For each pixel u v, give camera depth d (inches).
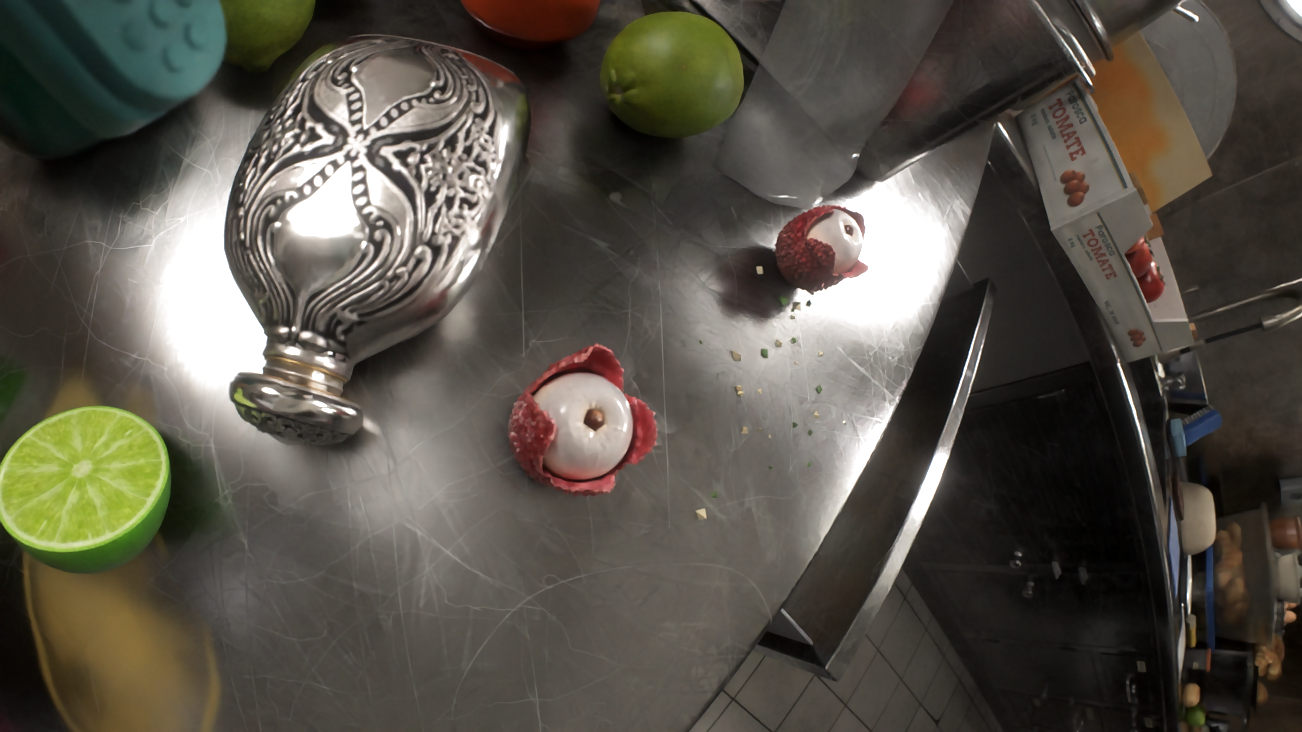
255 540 4.51
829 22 8.00
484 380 5.97
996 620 42.51
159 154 4.88
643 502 6.32
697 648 6.06
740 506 6.84
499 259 6.44
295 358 4.06
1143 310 17.32
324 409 4.01
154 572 3.90
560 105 7.51
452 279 4.78
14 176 3.76
